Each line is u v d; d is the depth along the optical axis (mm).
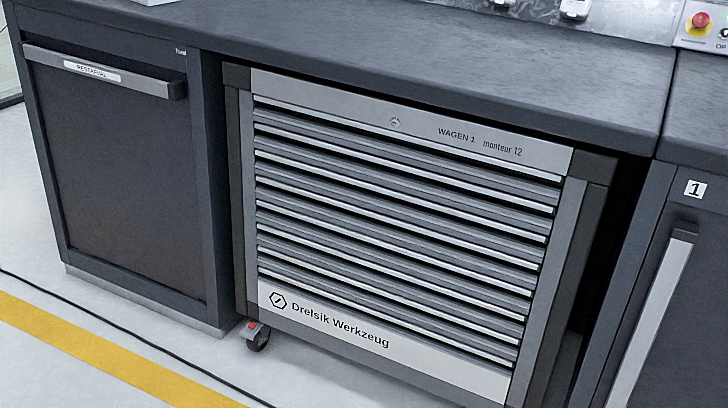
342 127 1449
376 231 1519
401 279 1576
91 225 2036
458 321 1527
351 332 1717
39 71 1809
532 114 1193
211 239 1785
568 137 1184
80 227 2069
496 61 1403
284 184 1582
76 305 2071
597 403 1458
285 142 1532
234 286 1969
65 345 1926
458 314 1523
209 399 1789
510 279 1411
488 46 1498
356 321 1690
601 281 1939
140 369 1866
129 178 1845
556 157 1233
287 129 1502
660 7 1633
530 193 1294
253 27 1494
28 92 1855
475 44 1505
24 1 1671
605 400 1444
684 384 1334
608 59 1478
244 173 1635
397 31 1553
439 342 1605
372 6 1750
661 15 1629
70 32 1665
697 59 1531
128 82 1610
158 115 1674
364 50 1403
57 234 2127
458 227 1412
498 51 1469
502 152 1279
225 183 1759
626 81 1348
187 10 1580
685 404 1355
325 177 1542
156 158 1753
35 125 1911
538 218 1317
